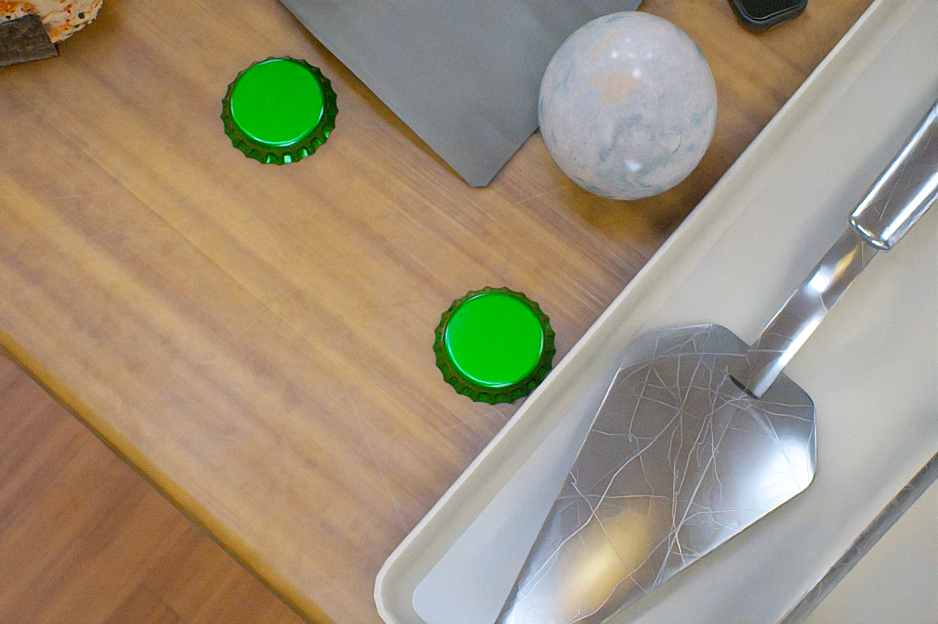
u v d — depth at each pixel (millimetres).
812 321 515
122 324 537
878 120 547
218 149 551
